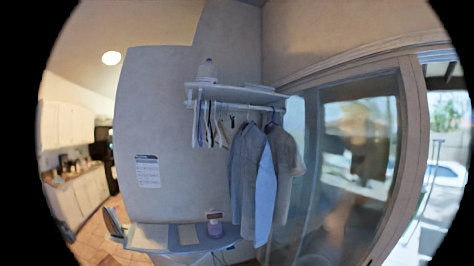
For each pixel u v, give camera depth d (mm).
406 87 246
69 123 684
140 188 768
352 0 316
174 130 913
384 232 256
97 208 1067
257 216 554
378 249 240
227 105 726
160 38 1399
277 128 795
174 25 1259
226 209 1101
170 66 864
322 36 569
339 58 495
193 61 946
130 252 716
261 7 1194
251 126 713
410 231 638
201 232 796
